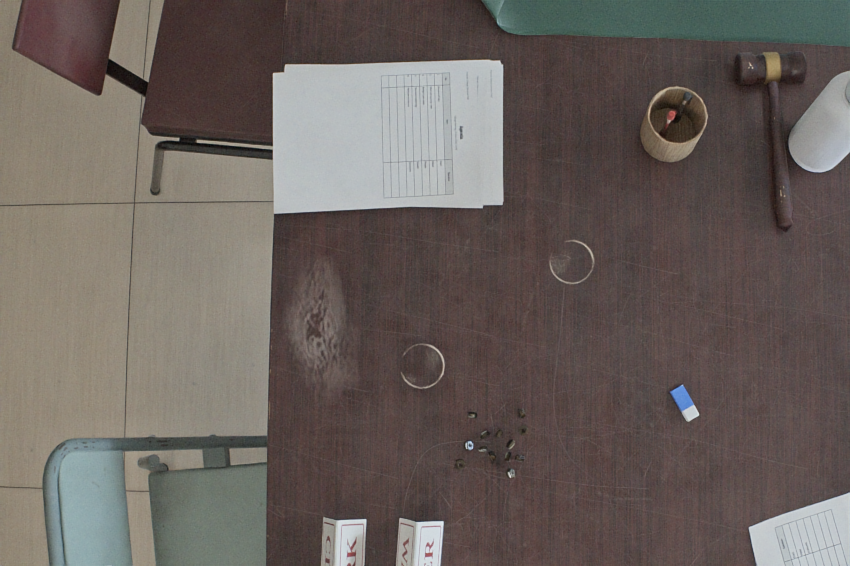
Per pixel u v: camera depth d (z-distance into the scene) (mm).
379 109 1755
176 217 2506
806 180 1781
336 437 1732
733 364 1755
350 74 1757
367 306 1748
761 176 1779
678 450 1743
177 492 2058
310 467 1728
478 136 1754
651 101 1681
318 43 1778
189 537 2052
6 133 2512
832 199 1779
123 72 1968
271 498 1723
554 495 1734
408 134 1753
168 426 2470
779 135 1756
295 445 1730
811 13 1802
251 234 2507
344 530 1664
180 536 2052
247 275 2500
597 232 1766
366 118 1753
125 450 1835
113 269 2494
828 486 1745
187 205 2509
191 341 2486
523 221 1764
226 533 2051
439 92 1759
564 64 1785
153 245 2500
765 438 1748
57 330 2480
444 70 1762
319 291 1748
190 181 2513
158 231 2503
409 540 1671
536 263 1760
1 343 2475
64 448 1703
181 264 2498
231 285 2498
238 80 2040
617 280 1761
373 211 1760
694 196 1774
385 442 1733
